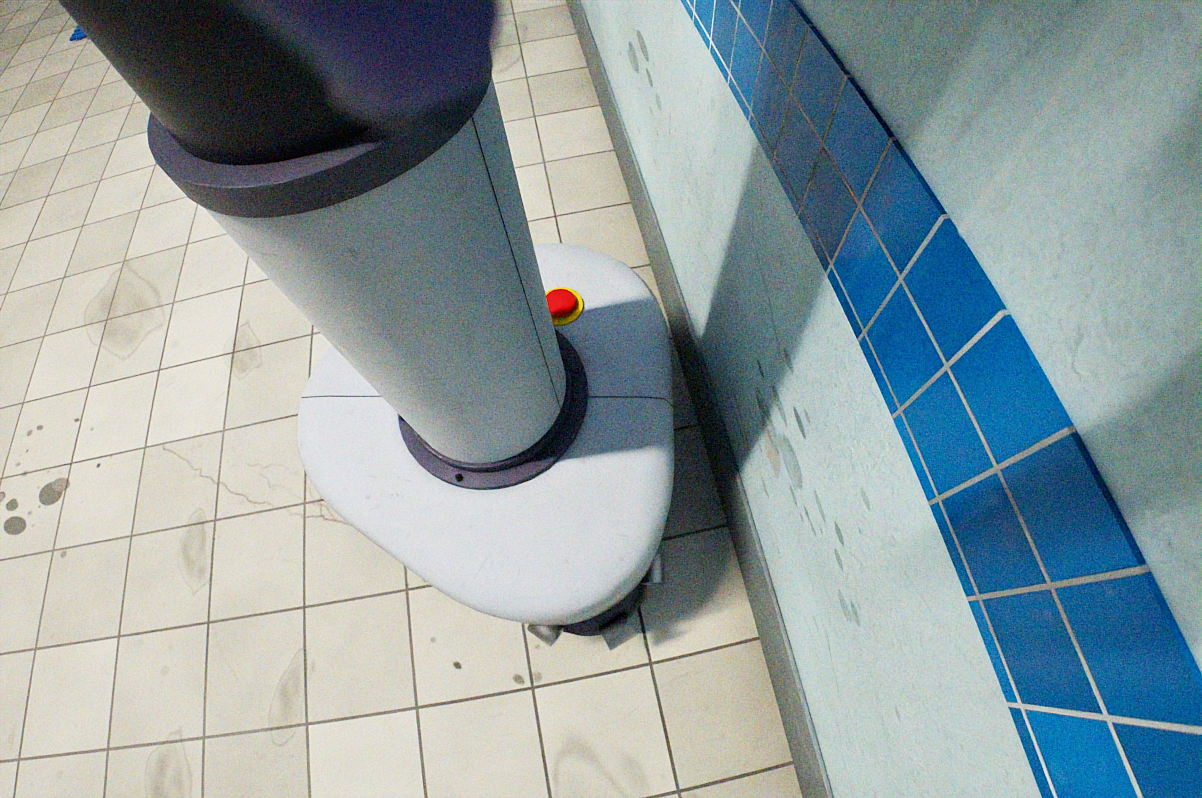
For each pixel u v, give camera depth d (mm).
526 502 477
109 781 595
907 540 284
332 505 497
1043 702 191
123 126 1194
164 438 809
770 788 579
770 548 556
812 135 291
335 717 629
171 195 1062
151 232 1017
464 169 225
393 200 207
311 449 510
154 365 871
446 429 399
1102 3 123
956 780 265
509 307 318
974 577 226
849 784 431
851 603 373
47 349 902
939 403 232
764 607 600
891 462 288
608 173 1007
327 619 682
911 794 319
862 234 266
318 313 264
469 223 247
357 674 651
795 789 577
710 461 748
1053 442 171
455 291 270
